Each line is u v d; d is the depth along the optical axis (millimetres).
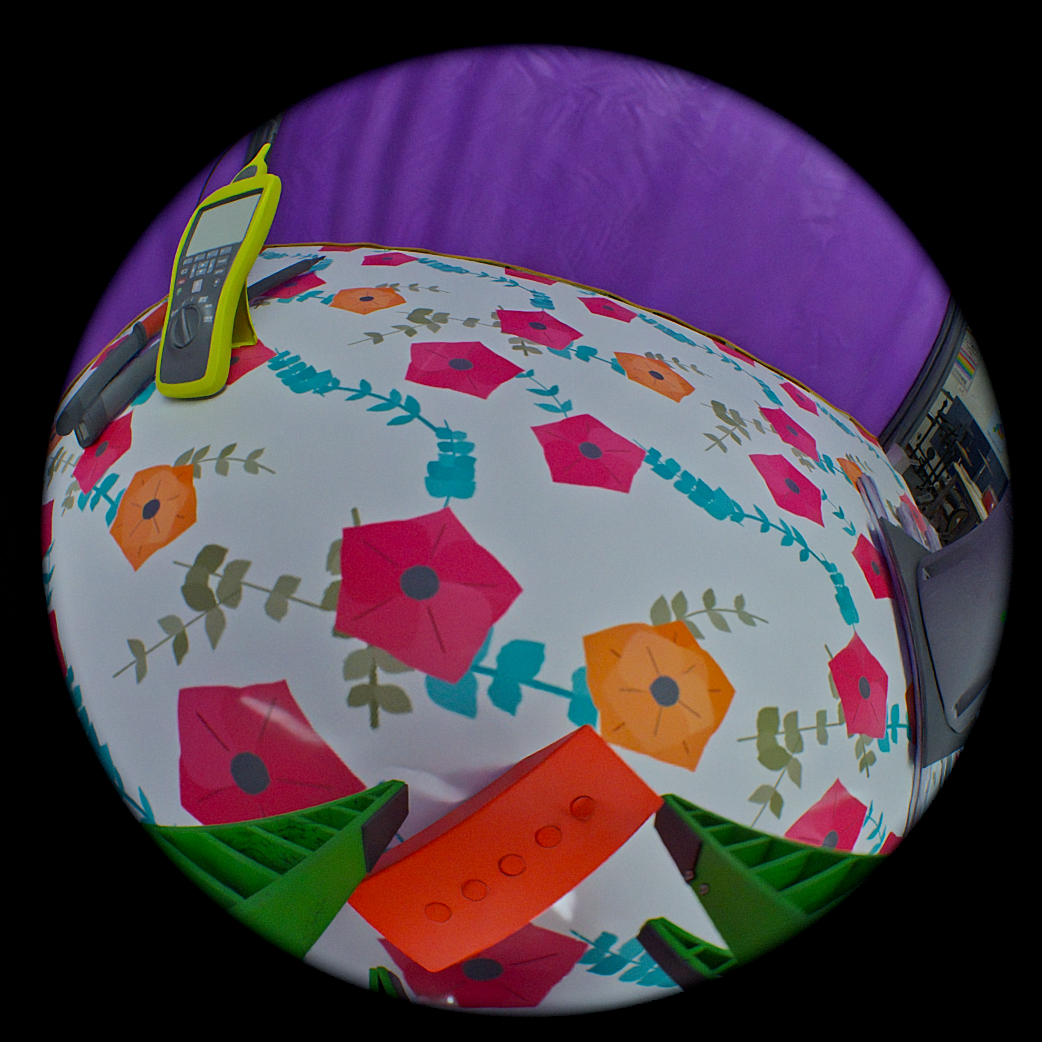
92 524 154
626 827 87
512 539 233
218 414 240
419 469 249
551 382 342
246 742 132
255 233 192
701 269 480
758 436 386
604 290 546
